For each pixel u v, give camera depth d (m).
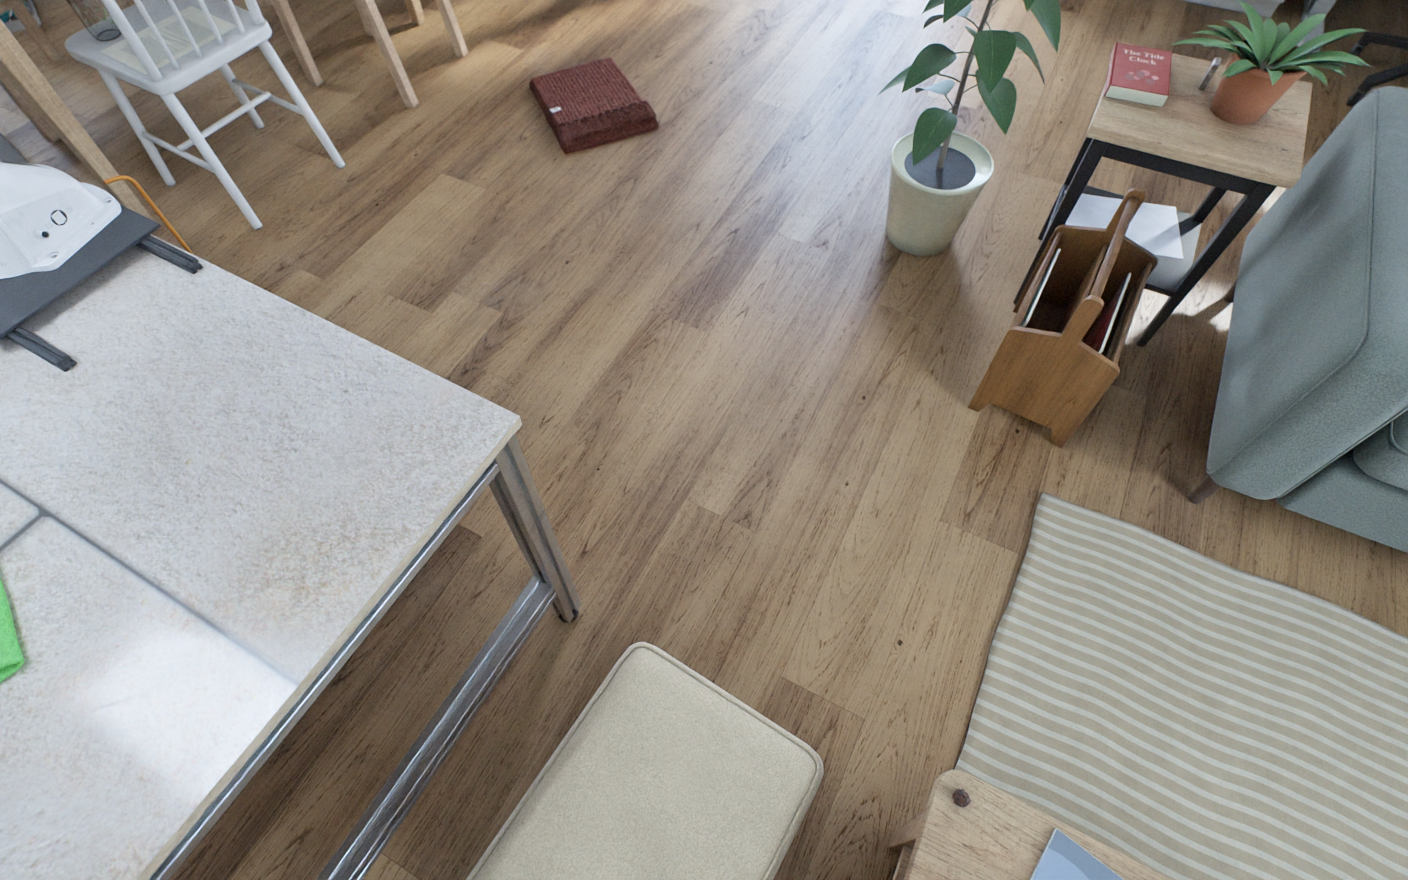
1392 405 1.239
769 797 1.054
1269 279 1.655
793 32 2.860
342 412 0.987
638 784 1.067
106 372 1.030
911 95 2.618
